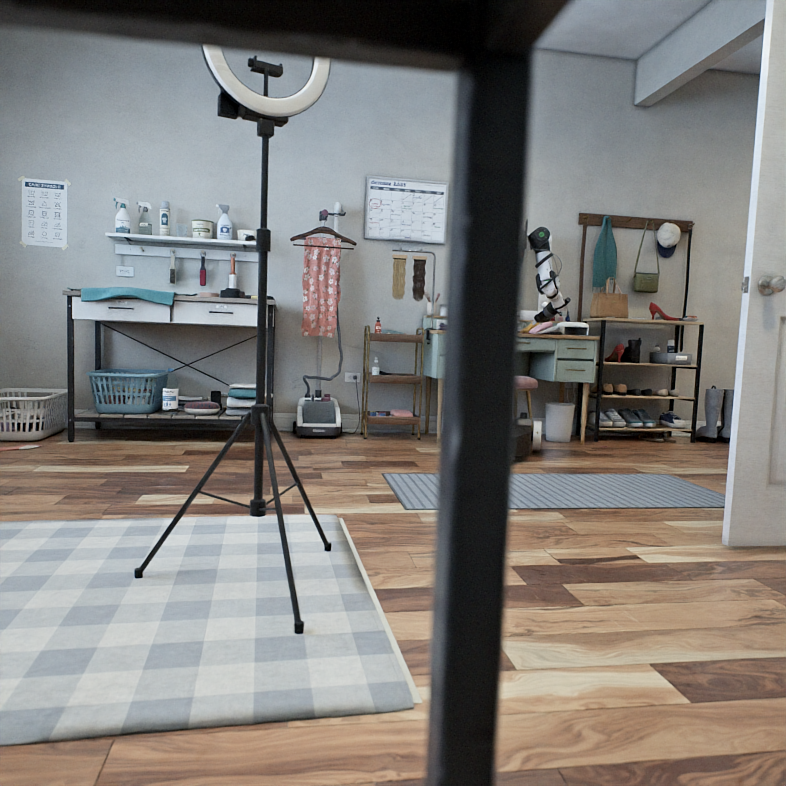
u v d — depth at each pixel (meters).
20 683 1.200
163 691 1.191
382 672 1.289
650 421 4.661
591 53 4.648
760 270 2.111
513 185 0.329
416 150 4.528
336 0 0.312
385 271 4.569
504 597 0.351
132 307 3.738
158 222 4.293
